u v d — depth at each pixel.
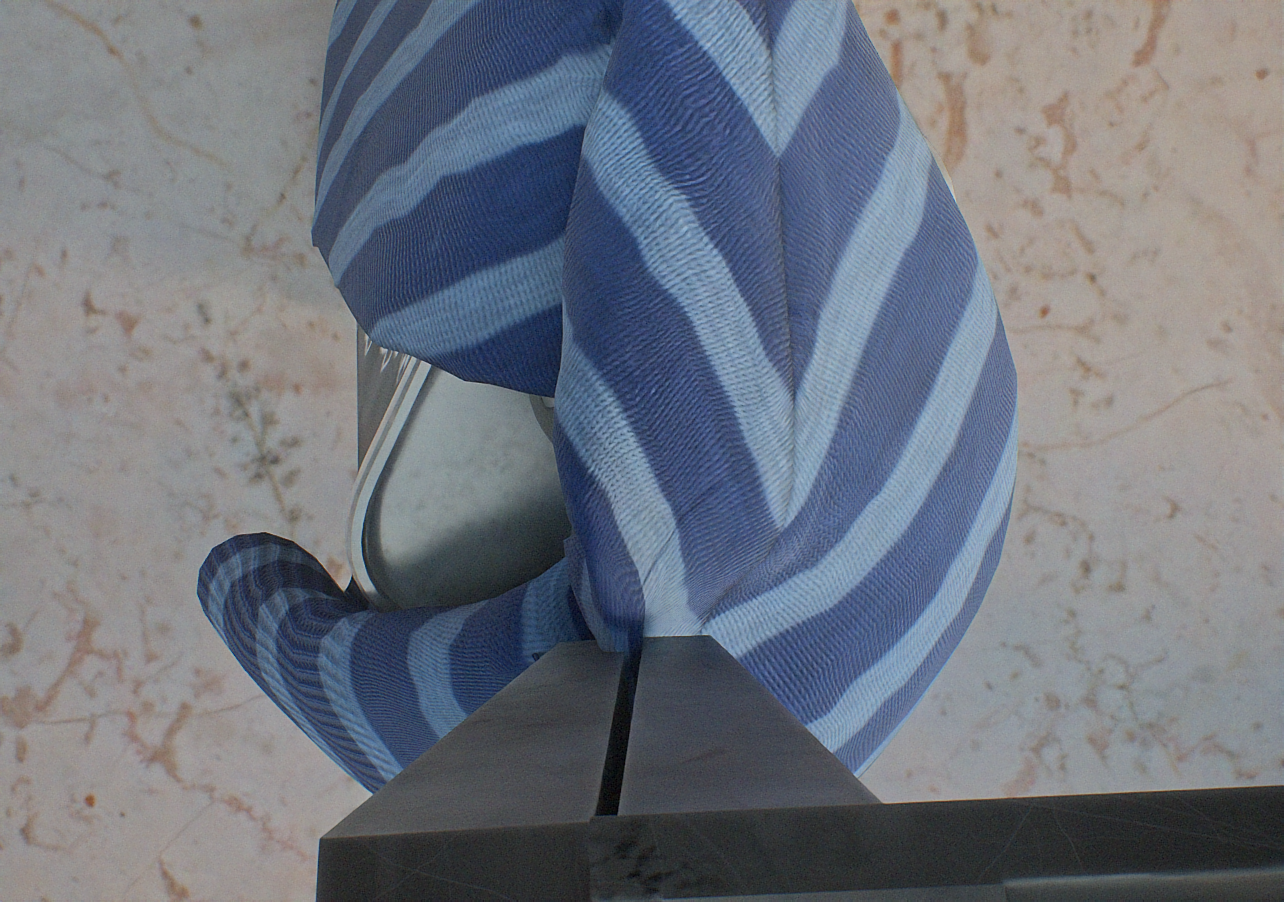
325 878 0.237
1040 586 0.501
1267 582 0.504
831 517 0.340
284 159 0.469
